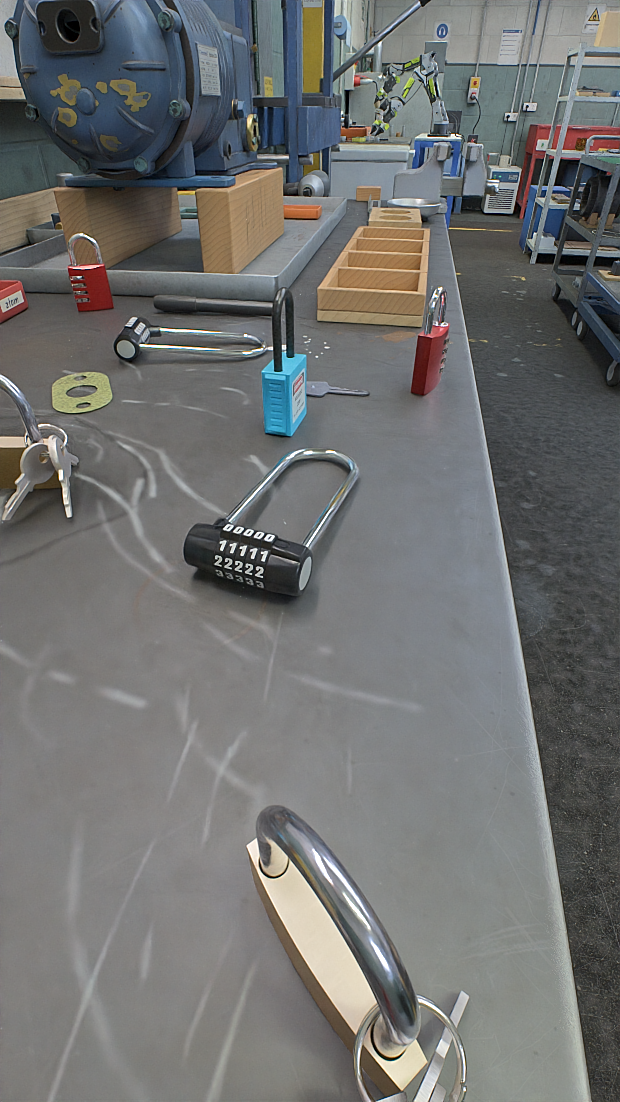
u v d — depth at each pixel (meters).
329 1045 0.131
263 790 0.182
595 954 0.831
